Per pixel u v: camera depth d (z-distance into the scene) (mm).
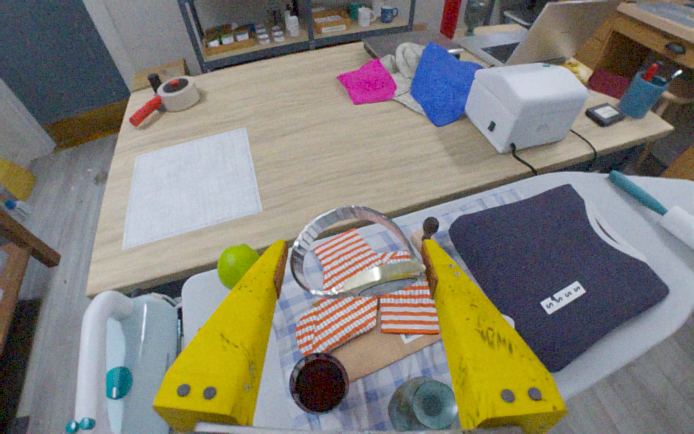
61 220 1755
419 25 2397
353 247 513
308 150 678
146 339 388
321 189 606
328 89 829
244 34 1787
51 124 2112
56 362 1226
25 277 1506
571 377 377
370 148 673
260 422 369
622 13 1396
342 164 646
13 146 2011
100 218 587
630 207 547
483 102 649
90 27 1751
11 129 1950
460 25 2515
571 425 1015
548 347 361
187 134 739
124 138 749
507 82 567
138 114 739
